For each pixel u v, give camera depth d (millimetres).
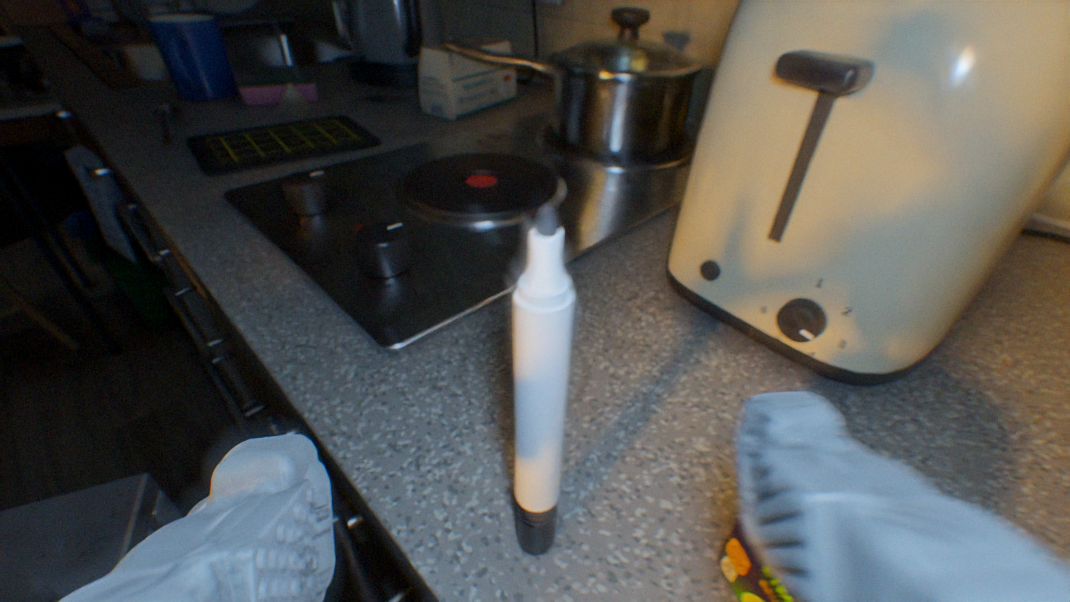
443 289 325
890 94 200
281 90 663
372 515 210
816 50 215
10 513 235
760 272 272
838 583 65
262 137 553
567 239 385
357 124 602
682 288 323
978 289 282
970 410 263
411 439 234
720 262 290
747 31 238
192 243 371
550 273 115
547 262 113
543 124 624
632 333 305
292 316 305
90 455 1245
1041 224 454
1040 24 170
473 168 475
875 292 234
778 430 90
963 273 227
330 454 228
